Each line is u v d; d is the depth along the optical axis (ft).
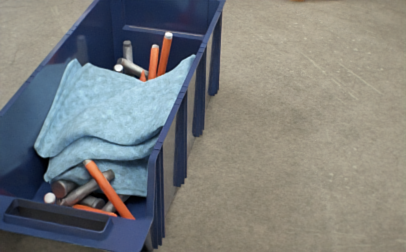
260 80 3.683
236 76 3.713
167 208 2.744
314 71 3.780
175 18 3.471
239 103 3.483
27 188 2.741
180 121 2.662
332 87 3.639
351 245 2.639
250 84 3.645
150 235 2.473
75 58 3.085
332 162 3.083
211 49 3.236
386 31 4.224
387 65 3.858
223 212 2.781
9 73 3.681
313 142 3.210
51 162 2.773
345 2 4.580
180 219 2.740
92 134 2.676
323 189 2.920
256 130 3.282
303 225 2.728
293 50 3.983
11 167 2.565
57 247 2.592
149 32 3.530
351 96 3.566
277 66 3.818
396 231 2.711
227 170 3.015
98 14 3.317
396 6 4.545
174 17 3.469
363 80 3.709
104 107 2.779
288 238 2.663
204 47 2.909
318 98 3.542
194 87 2.915
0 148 2.452
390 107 3.485
